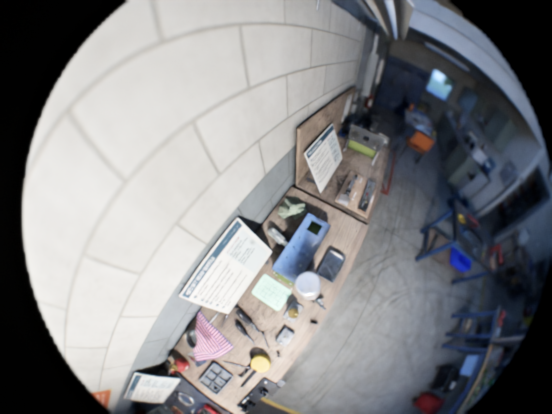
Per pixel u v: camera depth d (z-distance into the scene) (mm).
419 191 2158
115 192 184
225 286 658
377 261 1664
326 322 1377
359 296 1488
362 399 814
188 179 358
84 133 77
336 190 1059
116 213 199
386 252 1709
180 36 115
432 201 2059
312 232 915
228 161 462
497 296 912
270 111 496
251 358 581
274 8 182
